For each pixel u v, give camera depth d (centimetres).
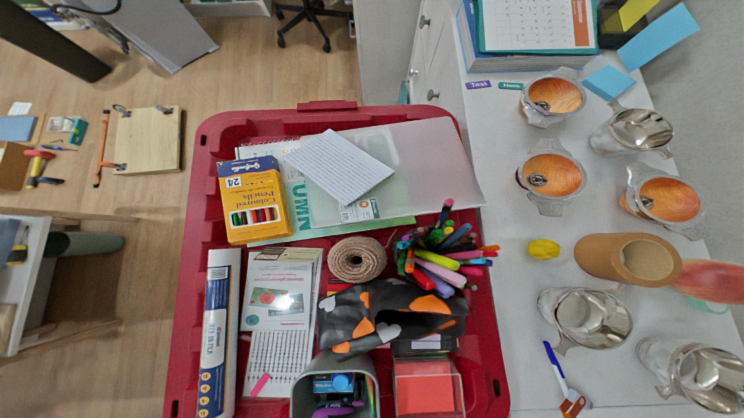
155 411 87.0
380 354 26.3
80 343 92.1
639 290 28.9
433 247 28.9
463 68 36.6
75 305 95.4
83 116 116.4
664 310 28.4
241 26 131.5
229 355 23.8
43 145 109.0
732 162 31.1
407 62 86.0
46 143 112.6
